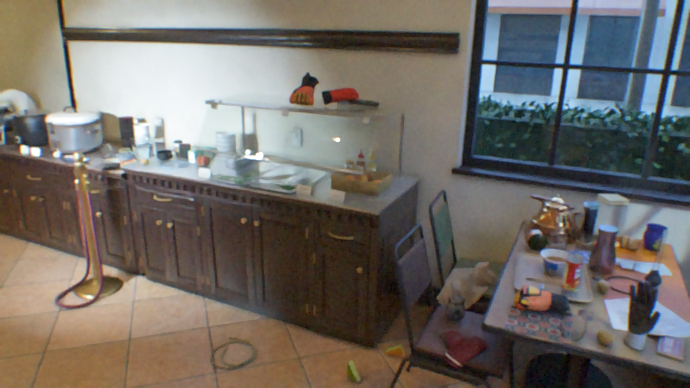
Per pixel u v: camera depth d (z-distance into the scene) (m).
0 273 3.600
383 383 2.568
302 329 3.020
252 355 2.751
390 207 2.684
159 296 3.351
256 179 2.978
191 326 3.023
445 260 3.175
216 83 3.566
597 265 2.190
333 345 2.873
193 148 3.665
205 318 3.111
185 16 3.519
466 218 3.034
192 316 3.129
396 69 2.962
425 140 3.008
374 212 2.503
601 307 1.926
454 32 2.757
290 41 3.189
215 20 3.419
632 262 2.294
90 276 3.596
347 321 2.818
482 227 3.006
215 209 3.018
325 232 2.707
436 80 2.877
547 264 2.171
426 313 3.219
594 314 1.877
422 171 3.073
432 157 3.019
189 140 3.831
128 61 3.879
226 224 3.008
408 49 2.876
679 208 2.514
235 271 3.087
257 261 2.981
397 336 2.968
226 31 3.396
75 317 3.082
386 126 3.092
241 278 3.081
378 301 2.732
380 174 2.909
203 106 3.677
